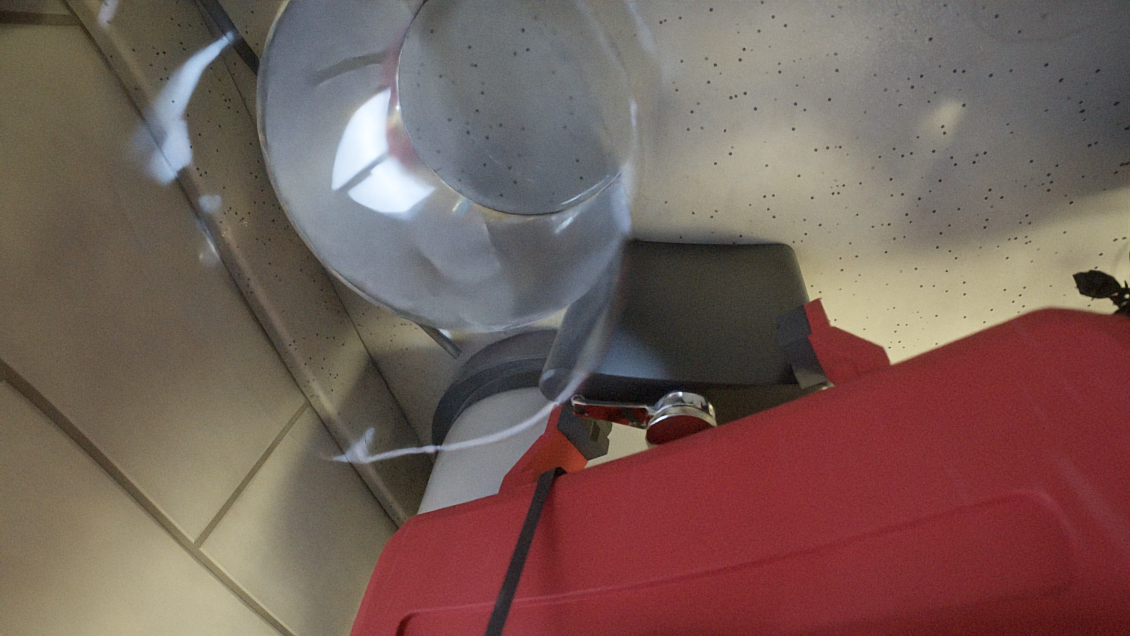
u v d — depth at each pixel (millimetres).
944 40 164
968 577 67
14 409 149
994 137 177
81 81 174
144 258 194
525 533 124
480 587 125
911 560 74
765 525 93
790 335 143
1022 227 193
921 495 78
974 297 216
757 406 158
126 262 187
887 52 171
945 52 166
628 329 183
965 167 186
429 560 145
